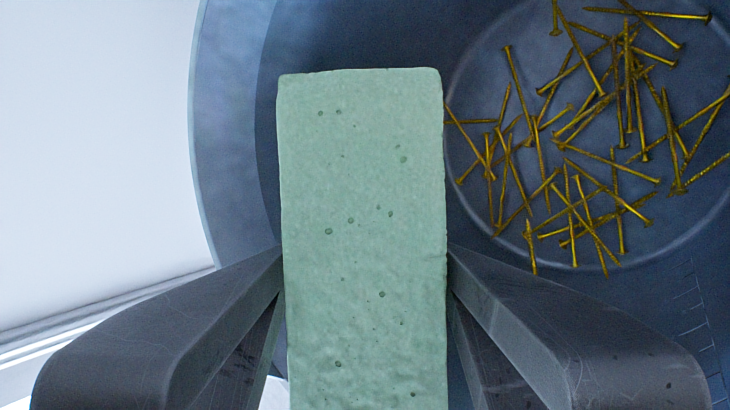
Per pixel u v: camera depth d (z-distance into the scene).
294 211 0.121
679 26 0.334
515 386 0.108
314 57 0.319
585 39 0.368
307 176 0.120
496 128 0.400
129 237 0.413
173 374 0.071
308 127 0.119
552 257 0.405
